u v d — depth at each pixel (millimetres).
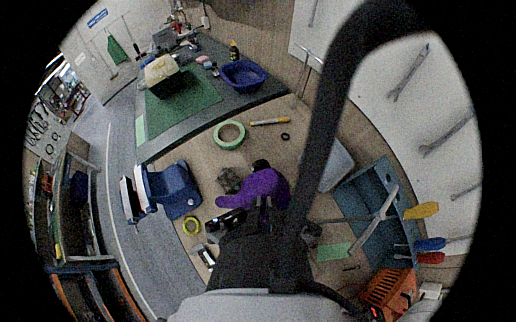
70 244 529
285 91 567
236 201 269
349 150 444
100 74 1331
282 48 426
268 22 366
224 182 387
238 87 464
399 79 148
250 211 170
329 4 145
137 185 284
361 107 300
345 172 392
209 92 555
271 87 561
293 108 511
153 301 835
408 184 244
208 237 137
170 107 535
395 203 205
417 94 123
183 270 1009
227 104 526
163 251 1062
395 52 113
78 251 618
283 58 464
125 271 924
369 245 329
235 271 62
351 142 417
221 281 58
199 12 688
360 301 238
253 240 85
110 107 1902
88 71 999
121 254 995
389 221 286
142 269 968
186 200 385
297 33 309
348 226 362
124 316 490
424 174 175
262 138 467
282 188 379
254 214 154
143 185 283
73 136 1075
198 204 382
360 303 227
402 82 137
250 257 70
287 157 442
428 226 167
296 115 503
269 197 214
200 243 353
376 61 175
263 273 58
